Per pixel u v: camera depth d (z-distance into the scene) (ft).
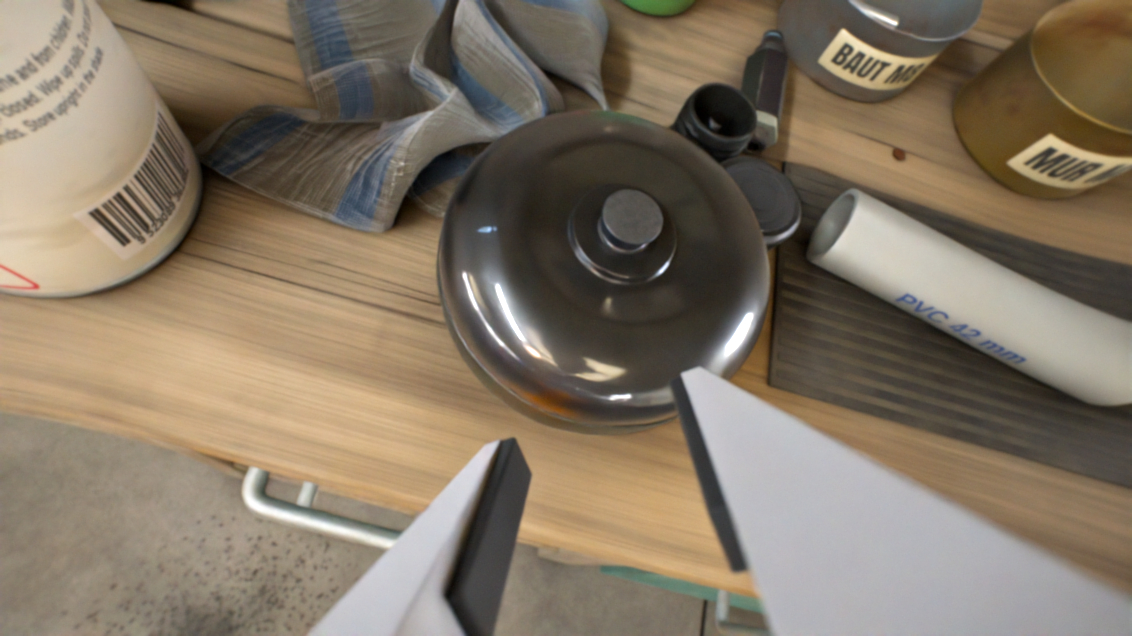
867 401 0.972
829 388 0.967
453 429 0.839
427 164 0.863
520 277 0.591
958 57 1.396
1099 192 1.297
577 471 0.850
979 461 0.985
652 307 0.612
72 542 3.037
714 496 0.170
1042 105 1.127
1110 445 1.031
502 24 0.978
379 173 0.880
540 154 0.653
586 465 0.856
